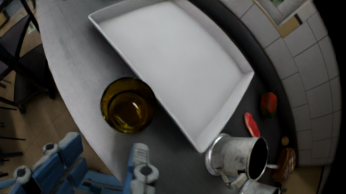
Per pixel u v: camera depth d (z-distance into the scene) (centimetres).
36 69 85.6
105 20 28.0
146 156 8.3
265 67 31.9
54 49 24.0
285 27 15.2
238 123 28.6
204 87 28.2
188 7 33.6
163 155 23.5
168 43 29.3
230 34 37.7
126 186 5.4
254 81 34.4
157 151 23.5
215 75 29.8
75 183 8.1
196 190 22.8
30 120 90.7
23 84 79.2
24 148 81.2
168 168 23.1
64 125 99.6
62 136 96.8
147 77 26.1
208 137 23.1
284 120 31.8
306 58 12.3
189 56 29.5
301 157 22.7
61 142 7.6
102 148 21.8
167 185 22.2
